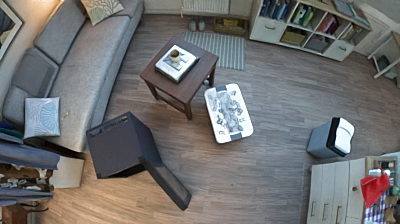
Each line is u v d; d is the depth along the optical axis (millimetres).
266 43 2093
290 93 1853
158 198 1508
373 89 1881
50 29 1257
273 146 1660
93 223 1390
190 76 1361
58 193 1474
